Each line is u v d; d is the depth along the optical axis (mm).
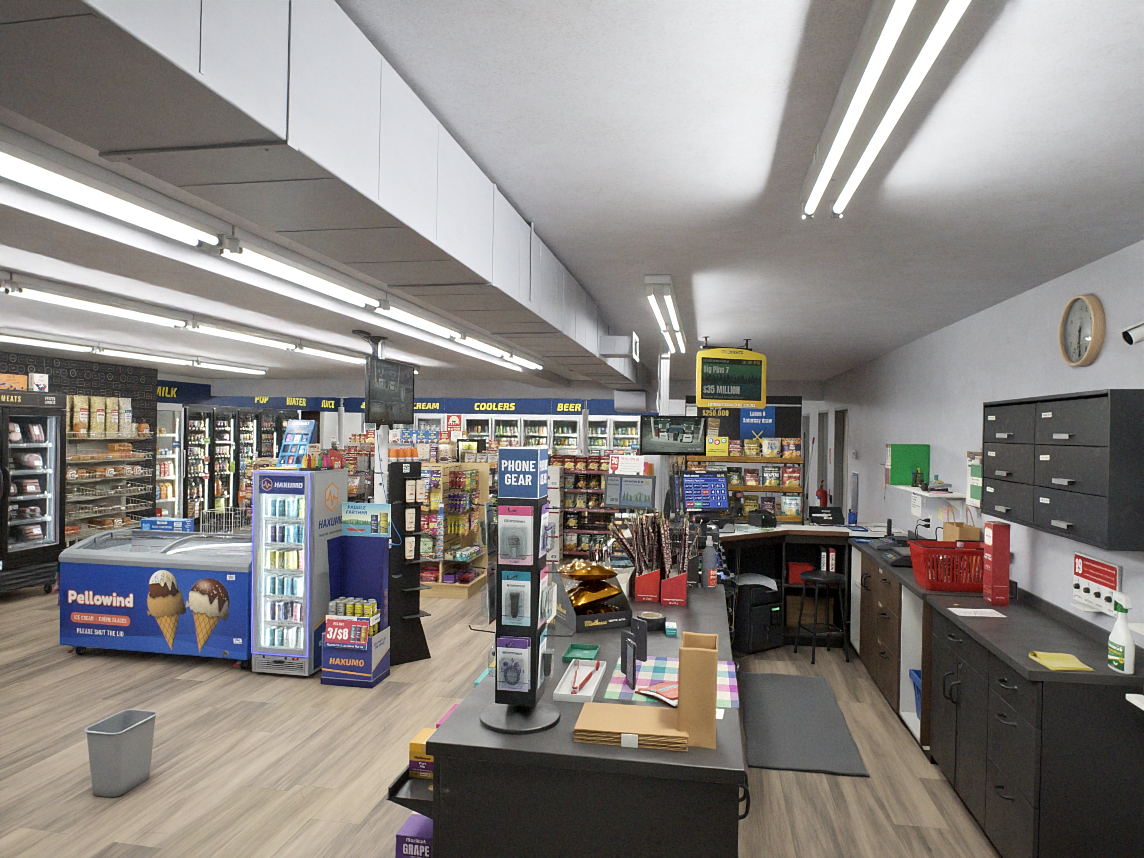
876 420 6808
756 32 1318
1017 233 2591
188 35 866
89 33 779
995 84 1494
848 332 5196
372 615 4844
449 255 1777
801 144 1829
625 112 1662
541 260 2730
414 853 1852
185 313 4695
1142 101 1552
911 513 5591
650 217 2479
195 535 5570
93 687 4668
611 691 2130
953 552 3764
